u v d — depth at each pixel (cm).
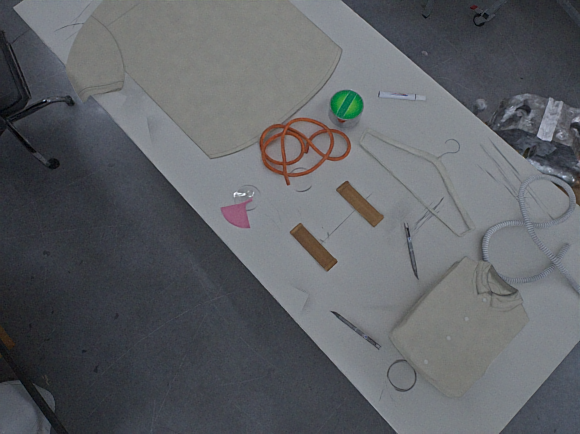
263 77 128.2
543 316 109.7
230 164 121.5
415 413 104.0
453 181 119.5
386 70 128.9
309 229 116.3
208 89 127.4
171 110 125.6
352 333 109.1
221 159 121.9
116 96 127.6
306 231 115.6
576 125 159.2
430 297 102.7
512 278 110.9
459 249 114.5
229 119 124.8
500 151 121.7
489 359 99.0
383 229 116.1
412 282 112.3
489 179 119.5
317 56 130.0
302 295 111.7
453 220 116.6
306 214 117.4
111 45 131.8
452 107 125.5
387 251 114.5
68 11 135.8
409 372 106.5
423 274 112.8
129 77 129.2
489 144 122.3
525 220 113.7
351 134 123.5
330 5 135.3
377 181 119.7
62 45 132.5
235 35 132.3
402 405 104.5
